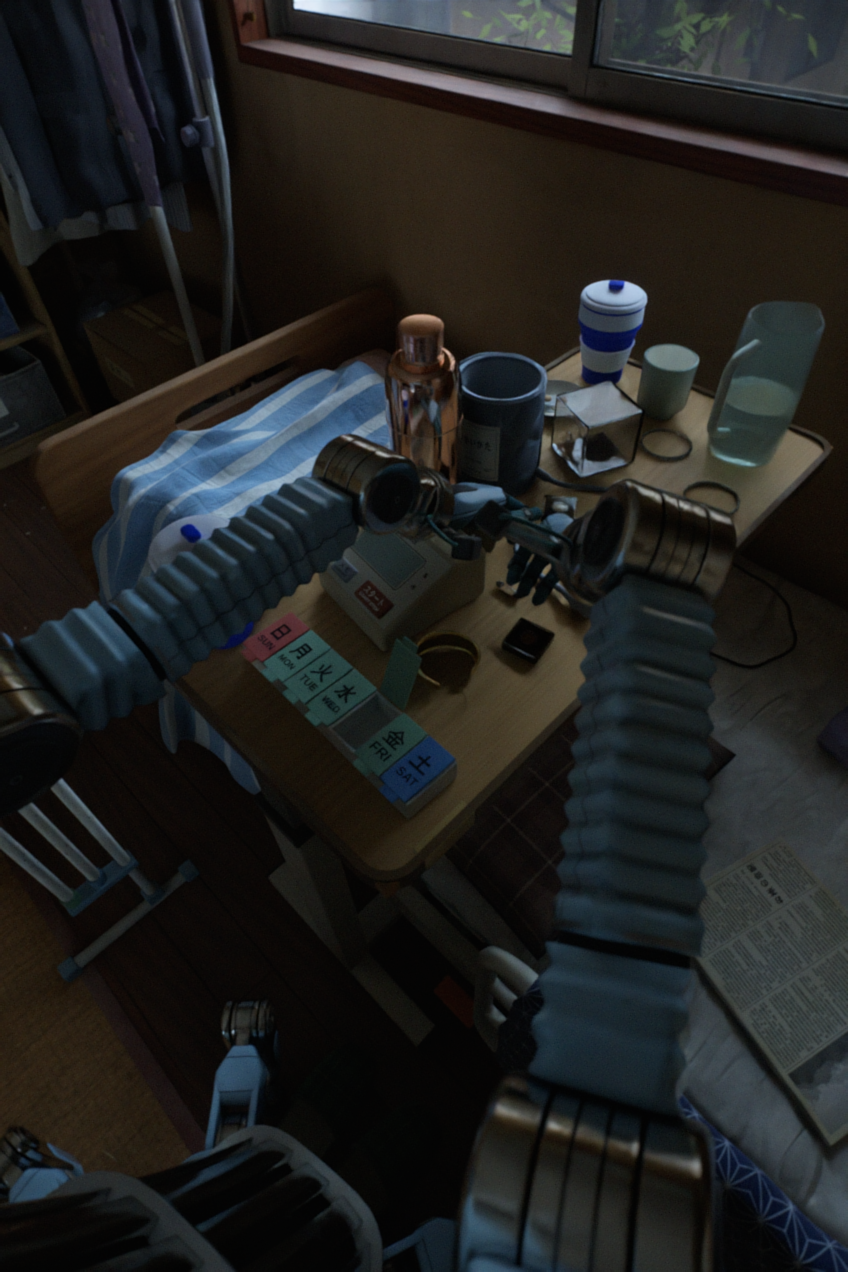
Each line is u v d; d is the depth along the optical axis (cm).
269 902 131.6
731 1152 53.3
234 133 181.1
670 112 112.1
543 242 134.4
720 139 105.5
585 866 33.9
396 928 127.7
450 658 71.6
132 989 122.4
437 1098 110.6
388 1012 110.6
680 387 92.1
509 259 142.2
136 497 122.5
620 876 32.3
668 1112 27.9
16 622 179.8
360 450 56.0
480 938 98.4
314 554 54.2
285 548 52.1
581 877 34.2
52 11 146.4
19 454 224.2
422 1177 104.2
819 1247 49.6
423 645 71.3
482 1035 88.0
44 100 156.0
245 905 131.3
